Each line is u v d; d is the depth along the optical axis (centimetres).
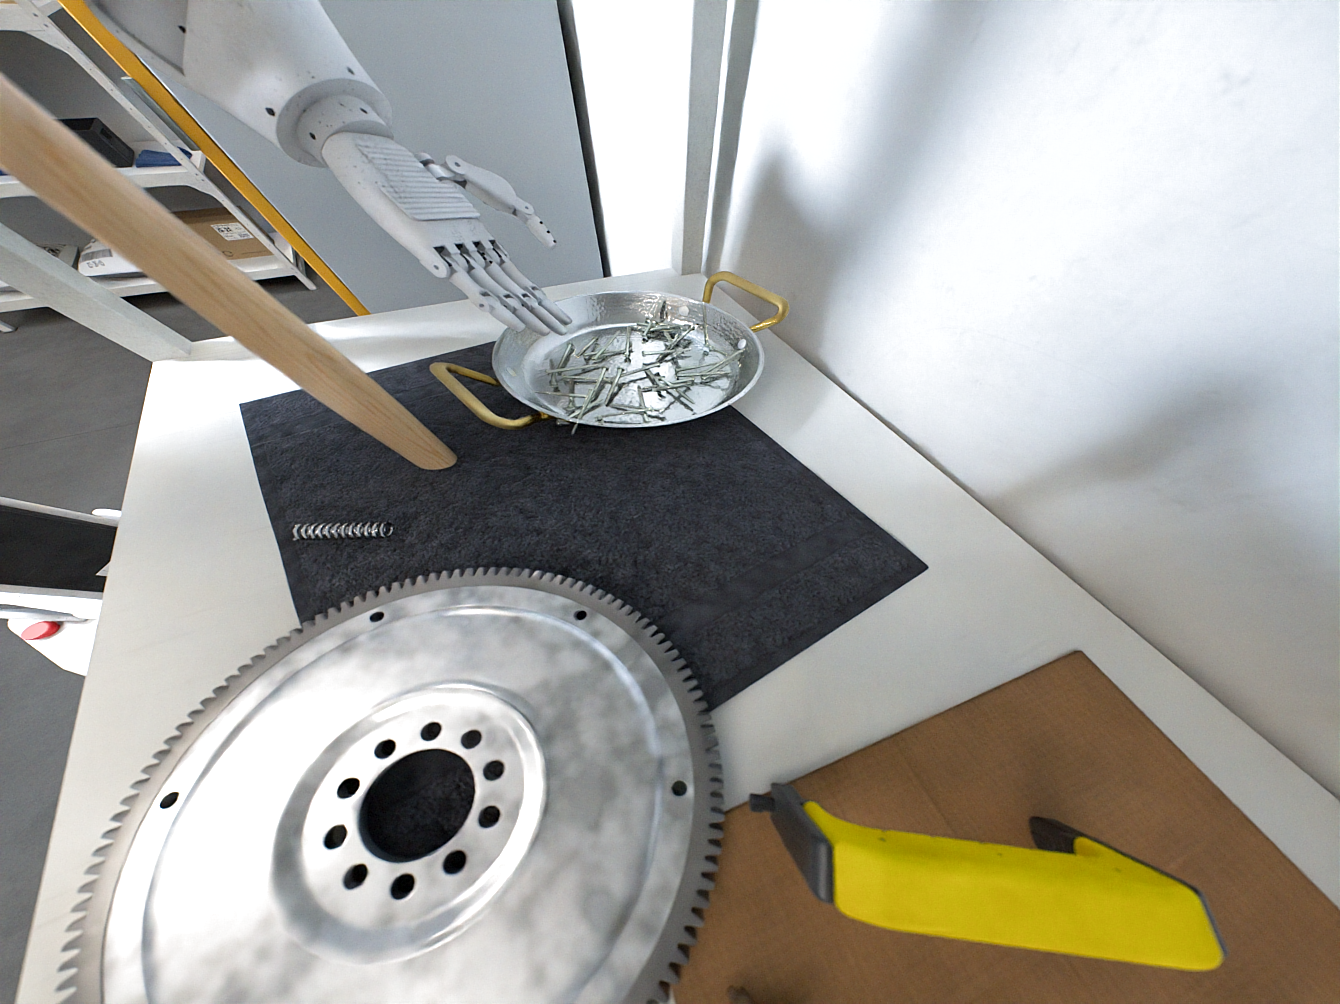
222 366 35.3
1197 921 12.5
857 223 30.1
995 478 30.5
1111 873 13.5
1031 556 27.9
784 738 20.8
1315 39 13.0
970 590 26.2
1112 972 16.2
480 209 64.5
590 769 18.2
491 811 18.2
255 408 32.0
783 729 21.0
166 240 12.6
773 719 21.3
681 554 26.3
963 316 26.7
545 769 17.6
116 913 15.6
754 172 36.4
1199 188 16.2
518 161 60.7
